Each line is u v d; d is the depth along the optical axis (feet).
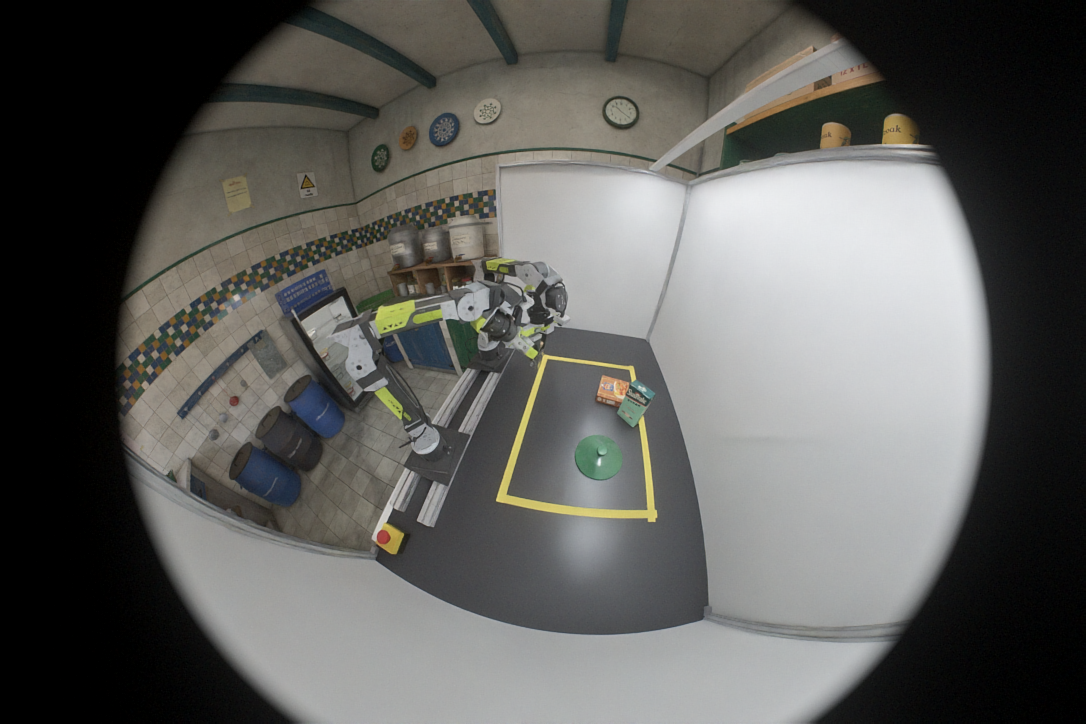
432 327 5.100
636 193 2.183
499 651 0.394
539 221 2.750
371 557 0.829
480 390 2.455
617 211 2.444
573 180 2.222
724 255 1.484
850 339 0.324
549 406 2.480
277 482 1.546
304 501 2.091
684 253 2.371
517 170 2.182
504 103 2.147
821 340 0.530
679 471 1.772
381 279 5.822
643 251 2.790
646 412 2.434
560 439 2.121
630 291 3.319
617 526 1.395
